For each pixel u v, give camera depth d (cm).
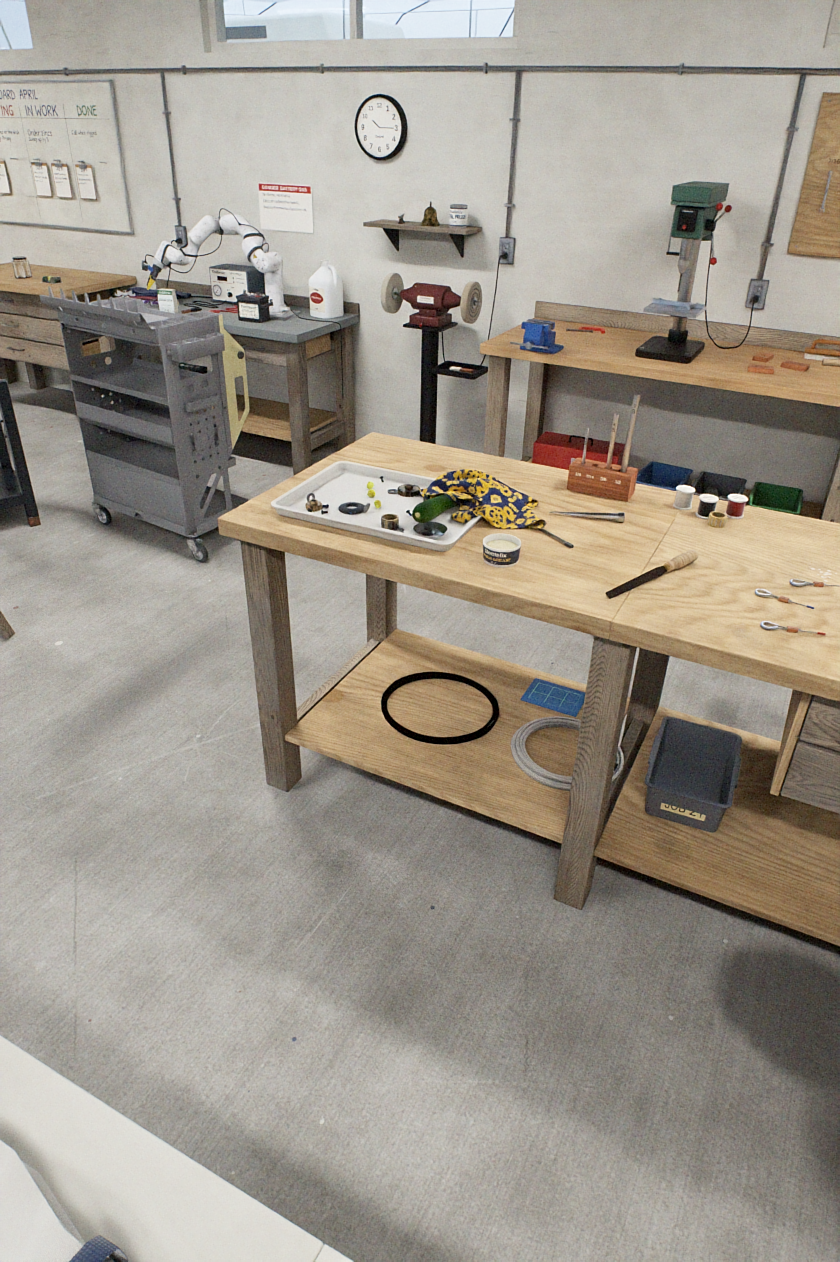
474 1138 165.4
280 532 196.6
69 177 511.0
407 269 440.2
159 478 364.3
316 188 442.2
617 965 200.6
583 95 364.2
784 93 330.9
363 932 207.2
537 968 199.4
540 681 263.4
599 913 213.8
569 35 355.8
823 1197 156.9
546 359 356.4
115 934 204.8
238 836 233.8
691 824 209.7
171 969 196.8
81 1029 183.1
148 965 197.6
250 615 219.7
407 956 201.5
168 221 495.0
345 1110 169.6
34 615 333.1
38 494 437.8
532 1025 186.7
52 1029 182.9
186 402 346.2
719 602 172.6
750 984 196.7
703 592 176.1
